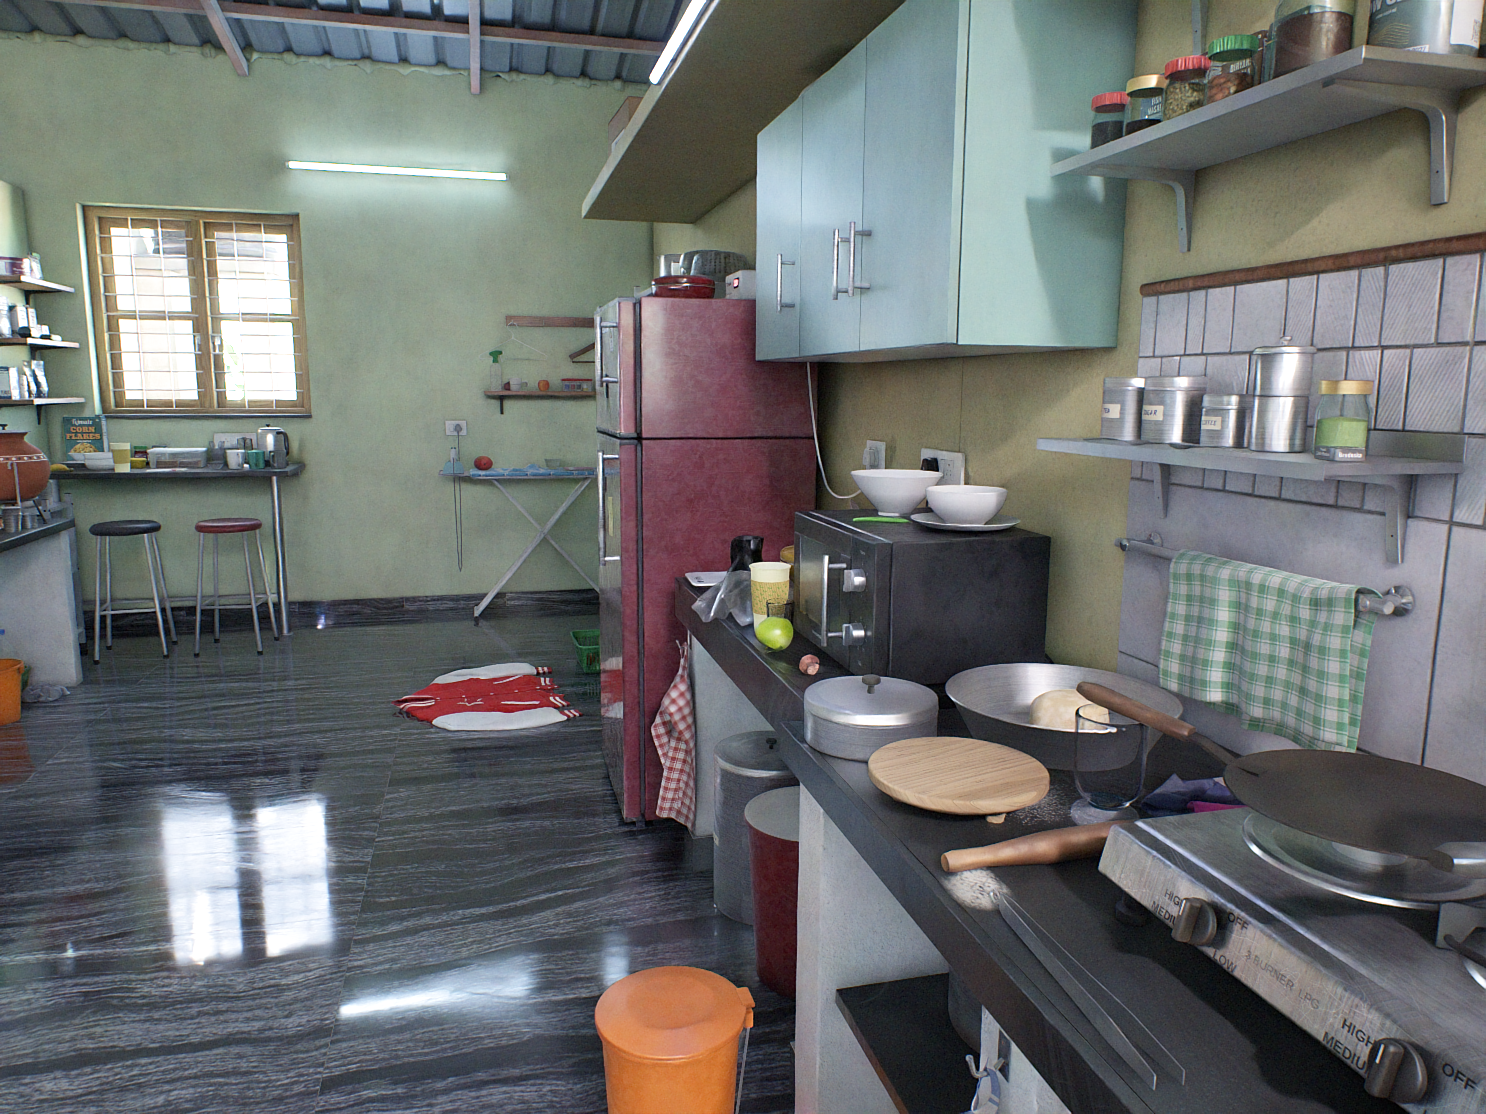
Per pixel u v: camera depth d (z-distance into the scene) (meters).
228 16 5.026
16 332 4.980
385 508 6.028
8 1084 1.970
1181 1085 0.778
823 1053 1.594
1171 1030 0.844
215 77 5.463
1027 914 0.991
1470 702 1.132
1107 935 0.991
